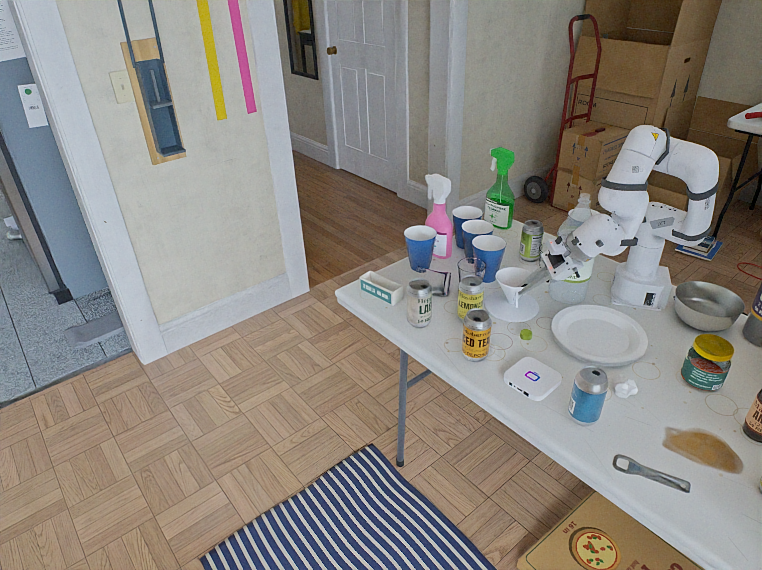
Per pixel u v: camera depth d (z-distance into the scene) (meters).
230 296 2.588
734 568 0.828
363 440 2.011
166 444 2.019
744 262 2.983
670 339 1.315
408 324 1.404
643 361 1.251
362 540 1.662
